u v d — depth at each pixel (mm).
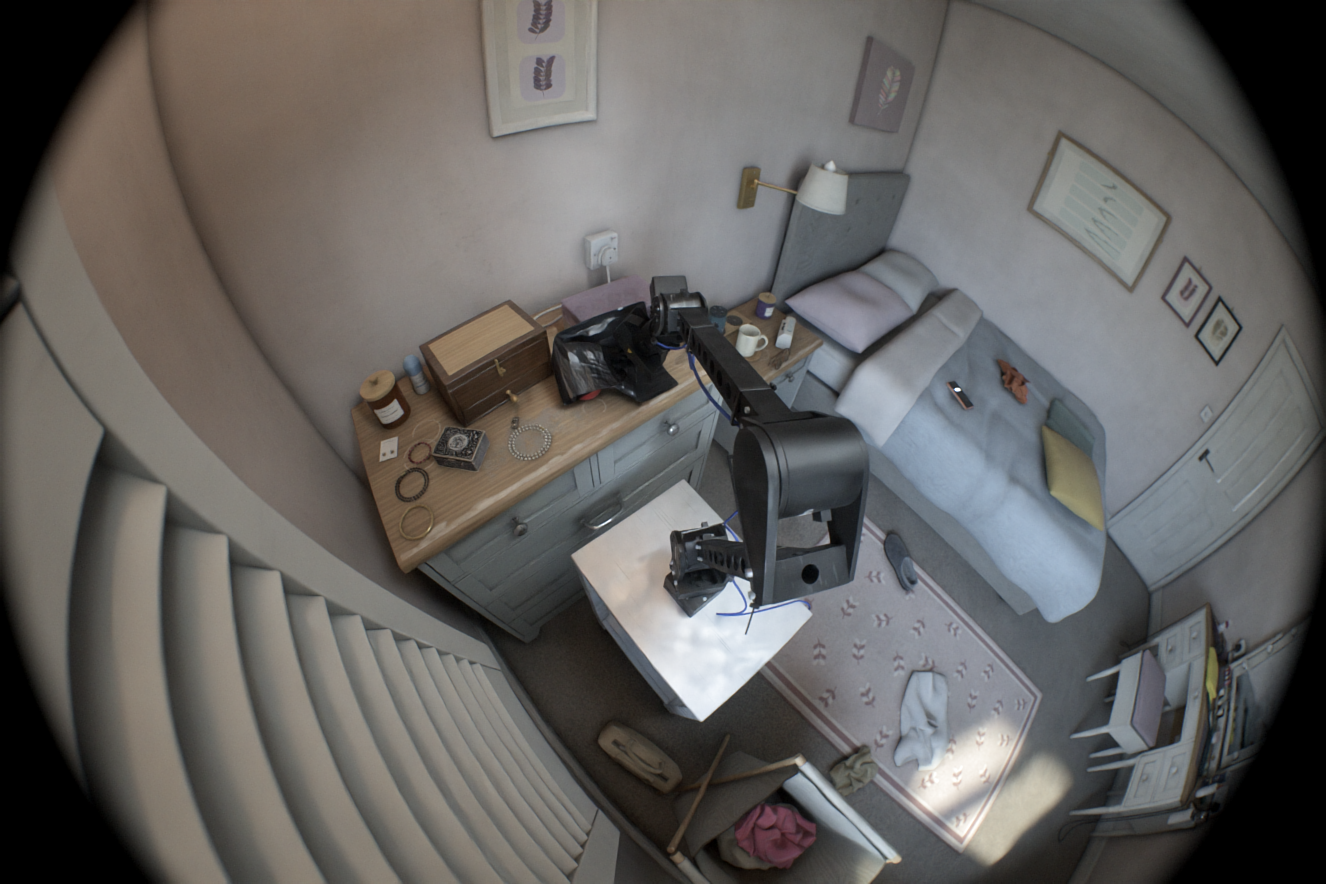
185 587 66
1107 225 1006
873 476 1843
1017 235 1538
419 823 110
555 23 494
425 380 778
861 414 1489
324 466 671
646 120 802
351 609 184
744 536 297
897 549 1526
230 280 399
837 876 476
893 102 1304
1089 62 532
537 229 841
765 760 1067
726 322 1548
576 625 1353
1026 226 1460
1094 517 941
